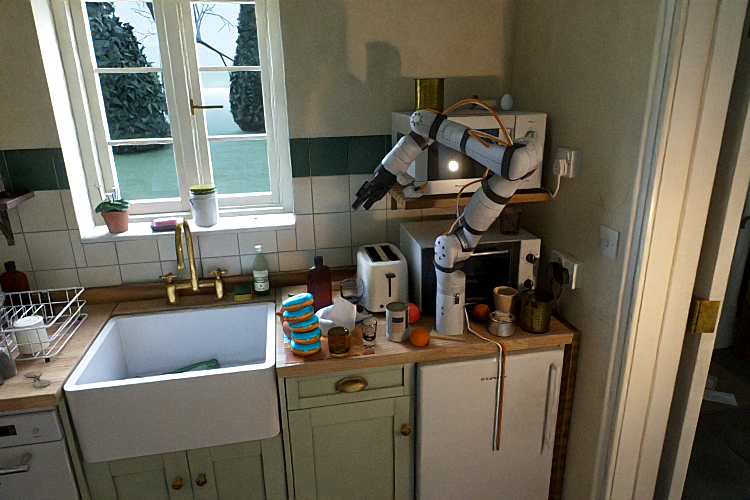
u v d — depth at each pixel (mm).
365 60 1915
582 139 1600
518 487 1841
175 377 1492
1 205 1648
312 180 2017
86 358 1604
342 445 1705
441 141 1413
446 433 1704
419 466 1734
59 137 1800
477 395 1680
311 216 2061
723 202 1353
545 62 1783
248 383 1537
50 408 1453
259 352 2014
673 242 1344
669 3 1197
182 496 1650
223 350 1983
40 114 1767
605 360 1570
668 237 1337
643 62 1310
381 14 1876
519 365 1675
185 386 1501
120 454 1532
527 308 1670
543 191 1801
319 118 1948
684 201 1304
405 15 1893
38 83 1737
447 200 1722
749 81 1250
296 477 1699
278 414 1619
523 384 1702
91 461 1522
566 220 1727
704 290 1440
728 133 1333
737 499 2155
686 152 1269
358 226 2112
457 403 1674
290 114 1924
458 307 1637
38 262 1916
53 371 1517
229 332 1966
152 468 1598
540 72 1821
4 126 1757
